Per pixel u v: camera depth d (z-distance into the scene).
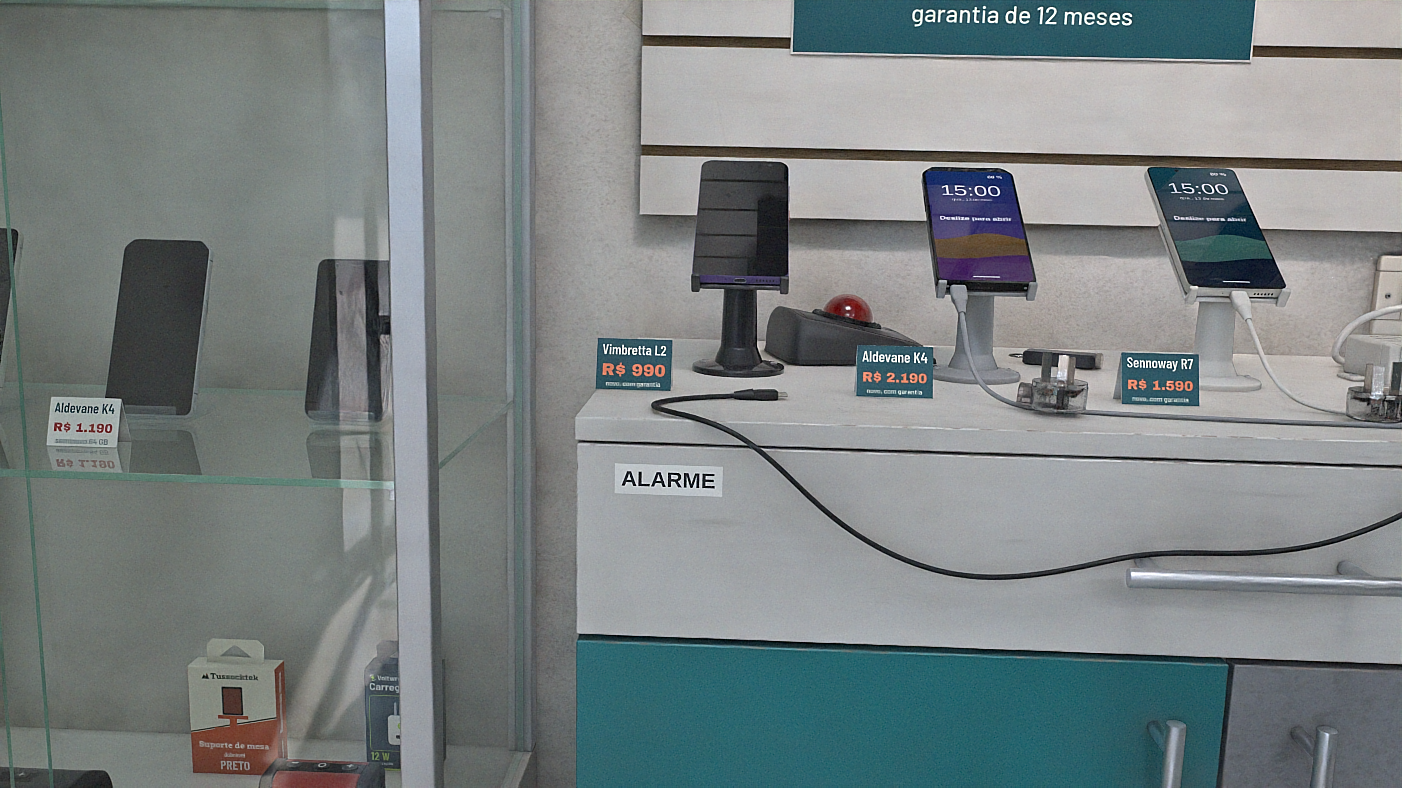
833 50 1.120
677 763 0.821
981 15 1.109
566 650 1.255
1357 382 1.003
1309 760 0.800
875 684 0.805
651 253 1.180
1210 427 0.793
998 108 1.125
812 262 1.175
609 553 0.797
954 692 0.803
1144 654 0.793
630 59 1.150
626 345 0.890
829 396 0.878
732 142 1.141
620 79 1.153
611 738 0.820
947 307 1.177
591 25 1.146
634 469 0.786
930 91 1.125
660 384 0.885
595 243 1.181
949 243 0.966
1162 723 0.800
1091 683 0.798
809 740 0.814
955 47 1.115
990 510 0.781
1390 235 1.147
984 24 1.110
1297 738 0.787
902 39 1.116
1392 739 0.795
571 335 1.198
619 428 0.782
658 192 1.152
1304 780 0.803
